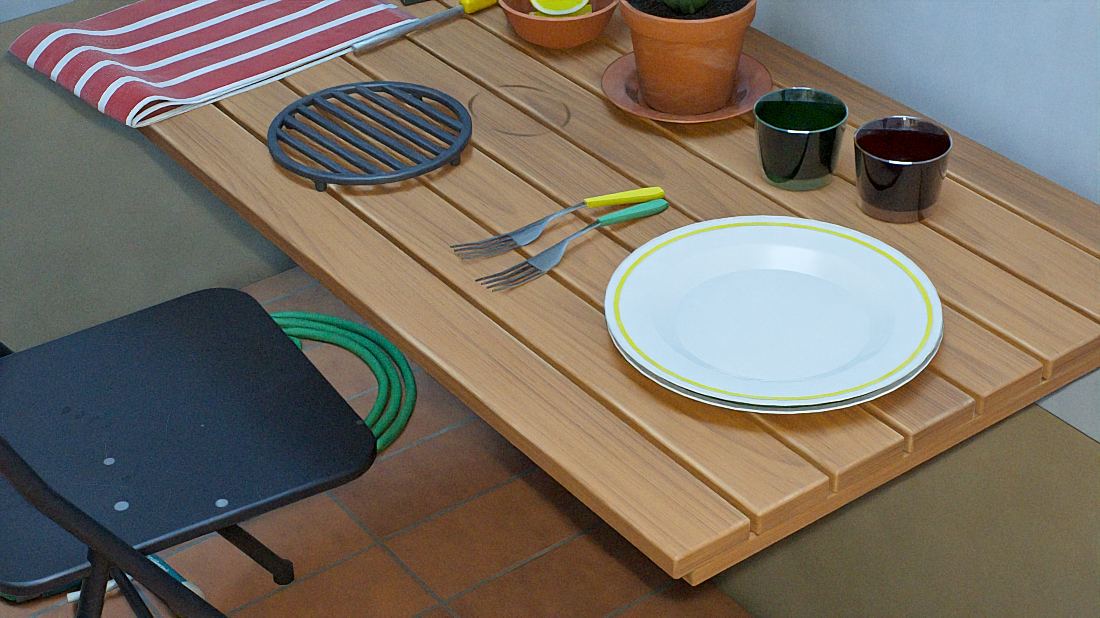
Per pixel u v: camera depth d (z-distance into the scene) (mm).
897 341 1398
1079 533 1756
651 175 1653
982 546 1878
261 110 1768
